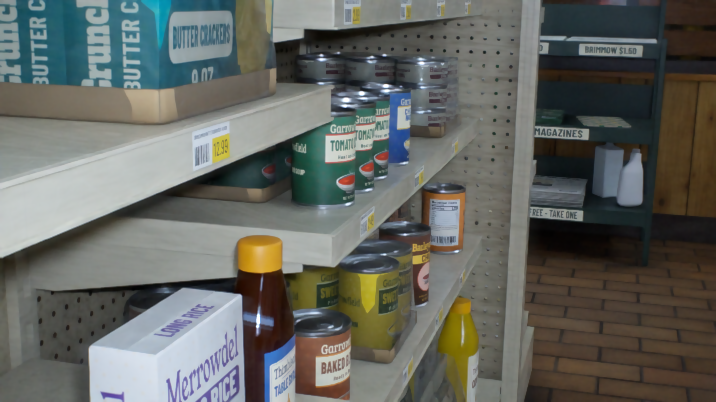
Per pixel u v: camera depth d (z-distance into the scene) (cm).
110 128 54.4
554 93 345.9
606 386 216.6
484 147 178.4
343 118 95.5
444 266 155.0
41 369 94.9
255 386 73.7
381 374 110.4
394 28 172.4
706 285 295.1
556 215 319.4
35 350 99.1
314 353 92.4
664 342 245.2
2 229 39.4
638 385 217.5
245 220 91.6
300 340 92.3
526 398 209.3
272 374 74.1
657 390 214.9
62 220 43.7
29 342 98.8
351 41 181.0
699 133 339.6
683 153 342.5
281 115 71.3
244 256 73.7
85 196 45.5
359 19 90.2
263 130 67.9
